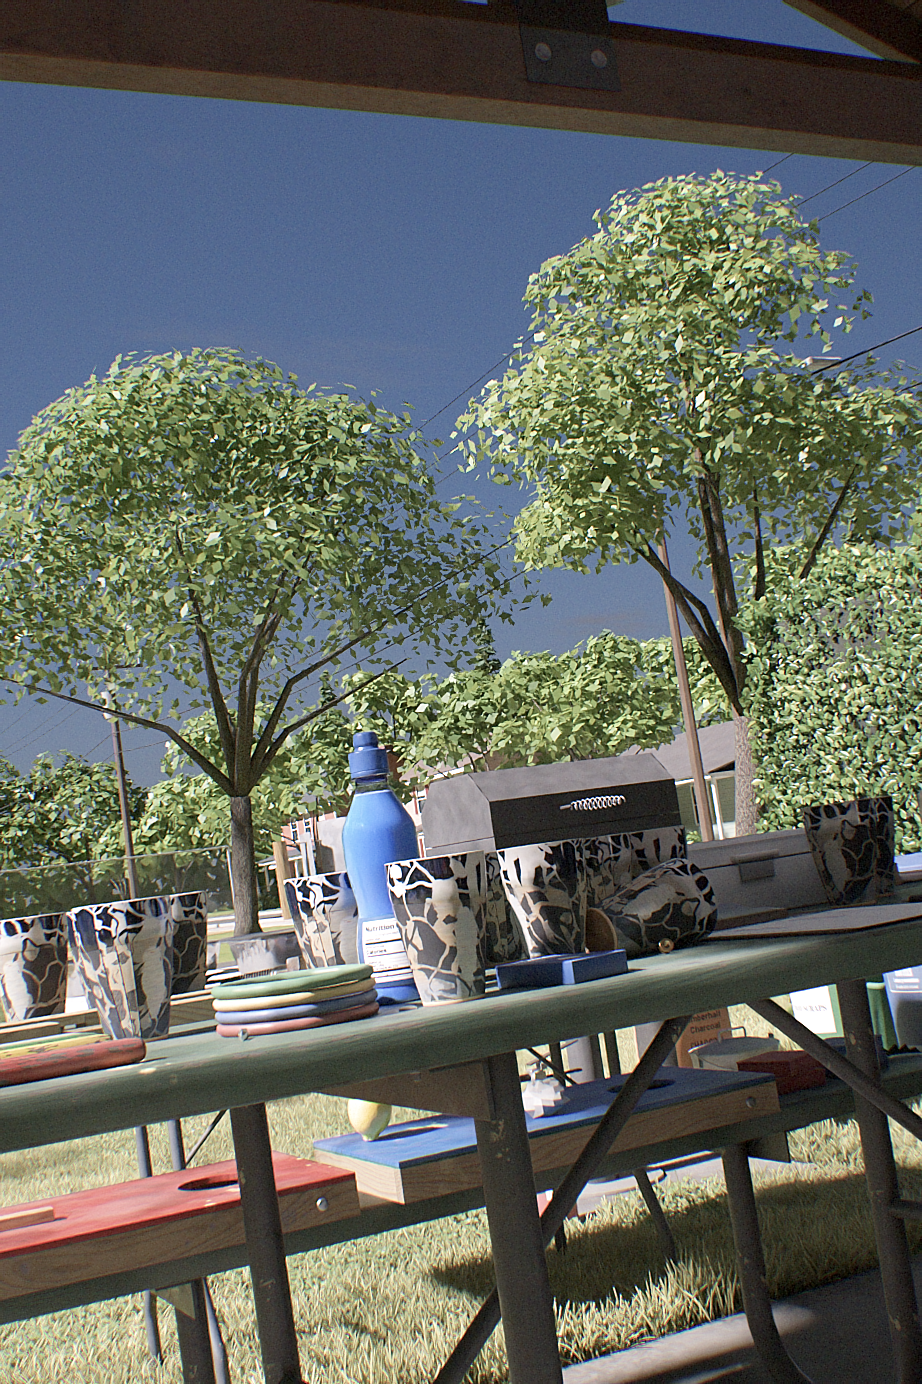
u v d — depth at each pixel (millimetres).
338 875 1443
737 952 1403
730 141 3198
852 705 5873
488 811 4049
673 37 3090
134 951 1334
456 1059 1216
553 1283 3218
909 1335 2151
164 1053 1216
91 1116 1090
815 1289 2987
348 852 1407
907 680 5571
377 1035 1191
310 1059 1165
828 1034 5291
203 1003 1503
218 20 2657
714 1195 3785
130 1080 1106
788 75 3208
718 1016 4935
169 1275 1971
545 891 1498
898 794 5696
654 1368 2671
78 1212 2039
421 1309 3126
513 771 4182
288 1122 5973
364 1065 1183
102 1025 1352
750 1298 2453
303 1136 5420
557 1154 2192
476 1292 3271
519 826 4071
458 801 4190
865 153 3346
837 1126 4417
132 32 2584
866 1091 1816
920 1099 4563
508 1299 1249
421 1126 2358
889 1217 2169
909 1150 3987
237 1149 1804
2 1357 3169
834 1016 5275
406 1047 1199
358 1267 3499
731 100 3128
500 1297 1258
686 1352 2731
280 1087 1152
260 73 2675
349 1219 2084
